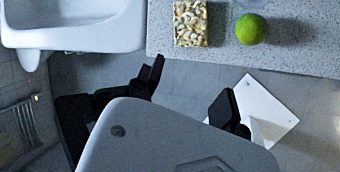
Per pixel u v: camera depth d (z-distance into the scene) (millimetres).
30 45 434
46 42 413
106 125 64
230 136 91
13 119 1212
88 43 378
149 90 119
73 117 79
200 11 293
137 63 1308
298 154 1189
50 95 1635
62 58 1485
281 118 1145
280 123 1155
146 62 1289
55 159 1495
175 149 69
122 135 65
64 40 394
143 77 126
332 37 260
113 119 67
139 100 80
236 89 1172
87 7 512
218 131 89
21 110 1295
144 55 1279
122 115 70
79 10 520
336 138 1085
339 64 267
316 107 1078
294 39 280
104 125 63
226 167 73
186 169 64
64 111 79
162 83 1301
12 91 1196
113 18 350
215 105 165
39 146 1425
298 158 1197
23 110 1246
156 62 133
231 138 90
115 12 487
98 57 1379
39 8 552
